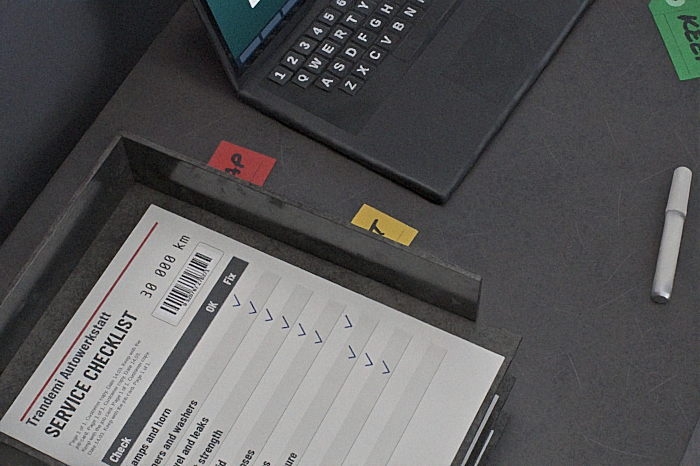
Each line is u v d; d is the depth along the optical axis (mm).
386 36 1320
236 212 1059
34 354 1020
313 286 1042
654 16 1343
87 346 1021
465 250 1213
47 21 1257
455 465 964
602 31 1337
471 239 1218
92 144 1286
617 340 1162
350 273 1048
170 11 1475
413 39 1317
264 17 1291
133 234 1071
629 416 1125
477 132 1259
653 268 1197
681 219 1205
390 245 988
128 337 1024
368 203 1242
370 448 972
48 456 911
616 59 1319
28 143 1310
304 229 1030
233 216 1067
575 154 1263
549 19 1326
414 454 968
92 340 1023
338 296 1036
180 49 1342
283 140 1281
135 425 986
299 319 1027
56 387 1004
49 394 1001
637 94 1296
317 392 996
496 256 1209
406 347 1012
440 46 1313
